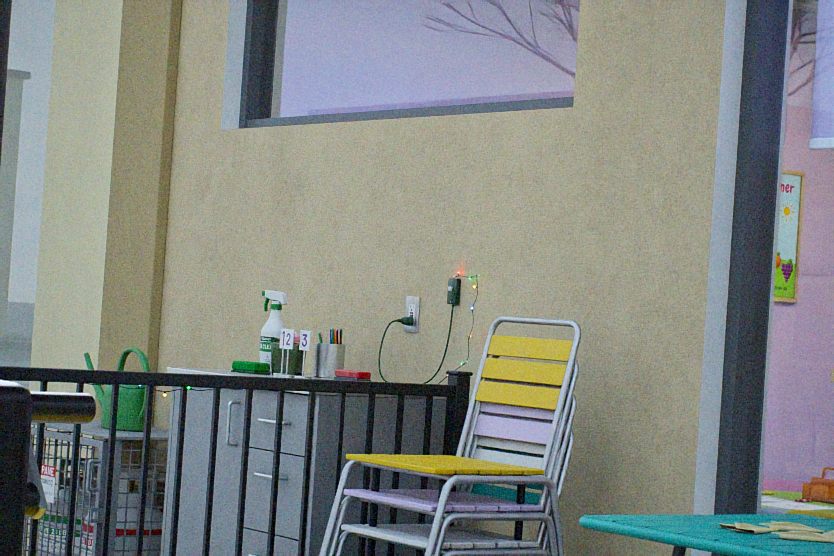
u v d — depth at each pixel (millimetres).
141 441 7811
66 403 1460
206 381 5584
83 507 7253
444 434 6113
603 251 5809
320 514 5944
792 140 10042
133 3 8086
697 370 5473
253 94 7603
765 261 5516
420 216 6530
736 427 5467
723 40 5475
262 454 6160
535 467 5546
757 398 5511
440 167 6461
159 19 7906
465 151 6361
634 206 5716
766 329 5525
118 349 8000
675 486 5512
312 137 7070
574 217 5921
